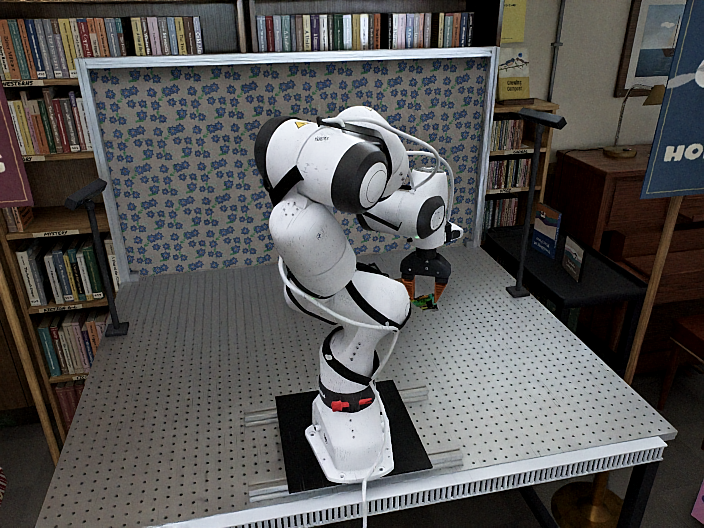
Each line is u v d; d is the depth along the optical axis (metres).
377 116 0.866
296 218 0.816
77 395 2.273
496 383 1.419
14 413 2.542
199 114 1.798
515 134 2.317
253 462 1.183
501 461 1.179
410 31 1.952
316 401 1.171
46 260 2.009
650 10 2.404
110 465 1.179
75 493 1.112
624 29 2.424
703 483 1.846
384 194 0.976
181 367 1.493
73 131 1.849
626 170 2.262
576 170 2.458
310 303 1.013
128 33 2.003
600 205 2.324
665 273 2.247
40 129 1.821
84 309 2.236
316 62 1.808
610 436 1.243
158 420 1.304
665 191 1.481
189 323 1.698
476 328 1.657
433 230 1.161
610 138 2.637
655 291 1.660
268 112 1.842
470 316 1.721
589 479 2.256
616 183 2.307
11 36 1.695
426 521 2.081
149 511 1.071
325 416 1.132
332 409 1.097
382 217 1.167
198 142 1.835
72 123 1.838
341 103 1.881
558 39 2.353
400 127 1.960
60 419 2.271
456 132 2.013
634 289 1.889
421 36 1.973
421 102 1.938
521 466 1.170
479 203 2.122
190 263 2.006
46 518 1.059
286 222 0.818
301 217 0.816
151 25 1.771
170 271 2.003
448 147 2.031
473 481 1.136
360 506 1.097
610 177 2.258
